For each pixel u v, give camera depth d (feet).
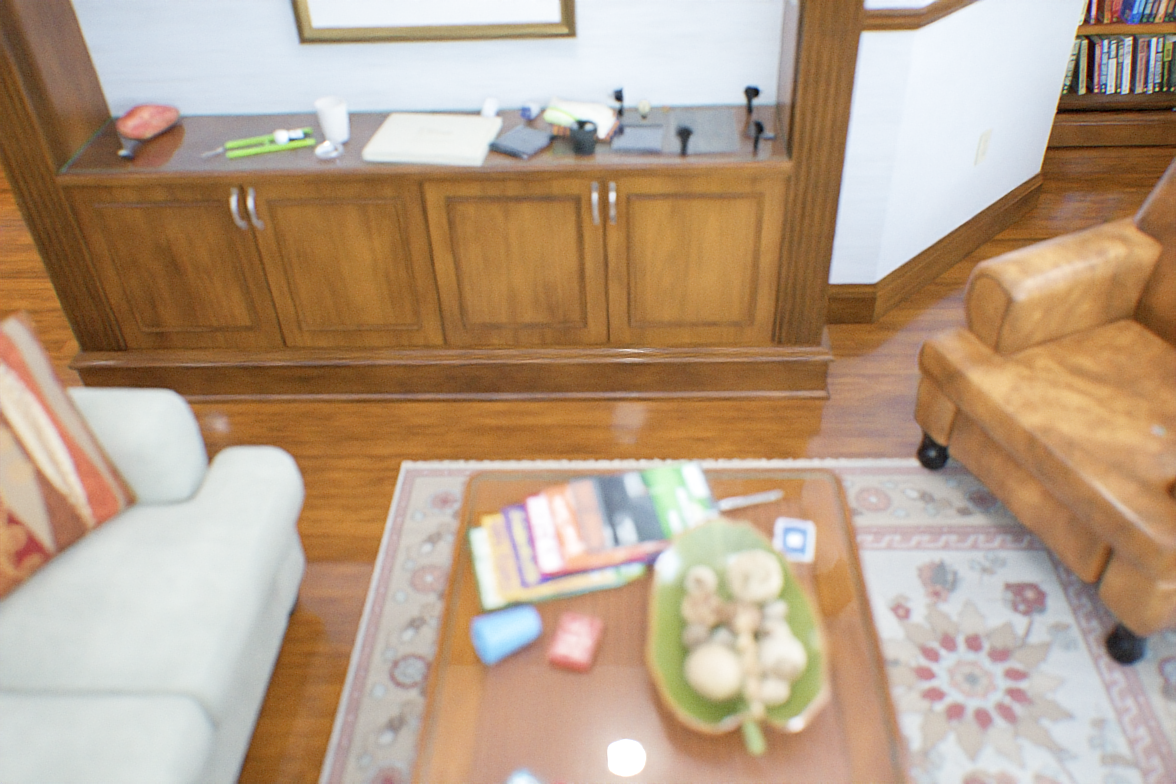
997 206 11.959
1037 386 7.711
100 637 6.056
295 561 7.796
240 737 6.683
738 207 8.849
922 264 11.163
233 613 6.278
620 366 9.843
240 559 6.557
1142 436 7.249
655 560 6.139
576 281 9.374
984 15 9.766
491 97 9.525
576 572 6.083
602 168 8.570
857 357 10.482
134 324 9.827
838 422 9.701
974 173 11.191
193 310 9.703
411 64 9.349
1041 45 10.936
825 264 9.172
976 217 11.698
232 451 7.377
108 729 5.573
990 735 7.054
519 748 5.252
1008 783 6.774
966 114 10.426
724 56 9.219
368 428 9.861
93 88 9.417
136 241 9.241
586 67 9.319
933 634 7.731
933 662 7.535
